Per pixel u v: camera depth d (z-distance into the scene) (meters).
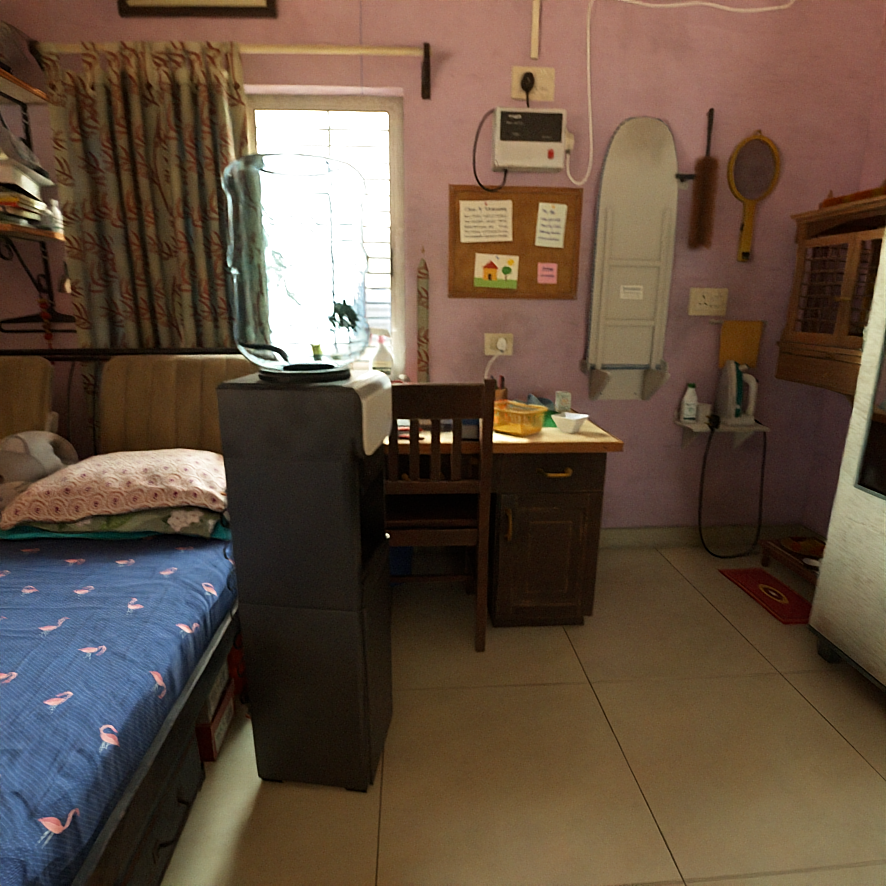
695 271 2.225
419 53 1.882
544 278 2.188
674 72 2.028
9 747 0.770
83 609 1.133
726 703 1.529
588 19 1.956
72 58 1.901
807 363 2.034
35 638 1.030
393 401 1.506
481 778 1.285
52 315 2.090
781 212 2.183
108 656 0.982
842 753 1.345
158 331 2.115
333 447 1.028
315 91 2.024
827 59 2.043
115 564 1.333
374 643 1.217
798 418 2.417
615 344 2.233
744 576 2.249
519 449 1.648
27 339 2.142
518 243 2.148
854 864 1.066
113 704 0.862
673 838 1.132
